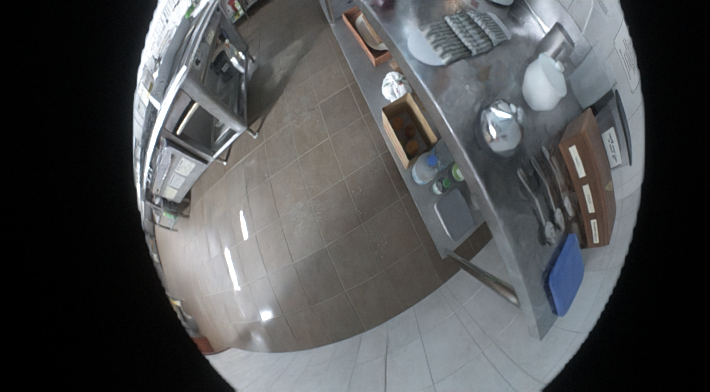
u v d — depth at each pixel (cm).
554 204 18.3
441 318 59.1
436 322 58.3
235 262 85.3
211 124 102.2
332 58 144.1
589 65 23.2
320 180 109.5
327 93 131.6
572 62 29.8
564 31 19.8
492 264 70.7
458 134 22.4
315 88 133.7
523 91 24.1
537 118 23.2
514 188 19.7
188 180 76.9
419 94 27.7
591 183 14.2
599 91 21.6
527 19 33.8
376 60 109.2
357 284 88.3
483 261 79.5
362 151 115.8
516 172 20.4
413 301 84.3
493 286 31.9
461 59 26.8
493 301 47.4
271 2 197.6
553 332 13.7
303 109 127.5
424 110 101.2
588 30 19.8
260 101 132.5
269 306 77.5
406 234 98.4
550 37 21.2
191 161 72.0
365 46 111.5
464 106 23.8
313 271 90.0
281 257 91.5
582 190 16.6
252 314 71.9
